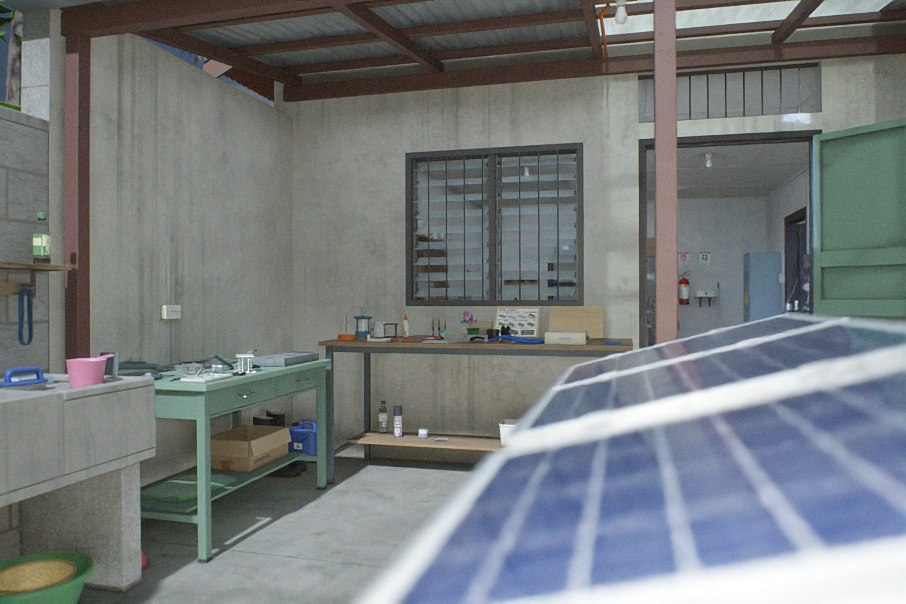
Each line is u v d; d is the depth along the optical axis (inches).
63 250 111.01
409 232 179.38
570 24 152.11
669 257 85.88
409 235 179.38
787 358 42.82
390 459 180.05
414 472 166.49
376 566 108.11
